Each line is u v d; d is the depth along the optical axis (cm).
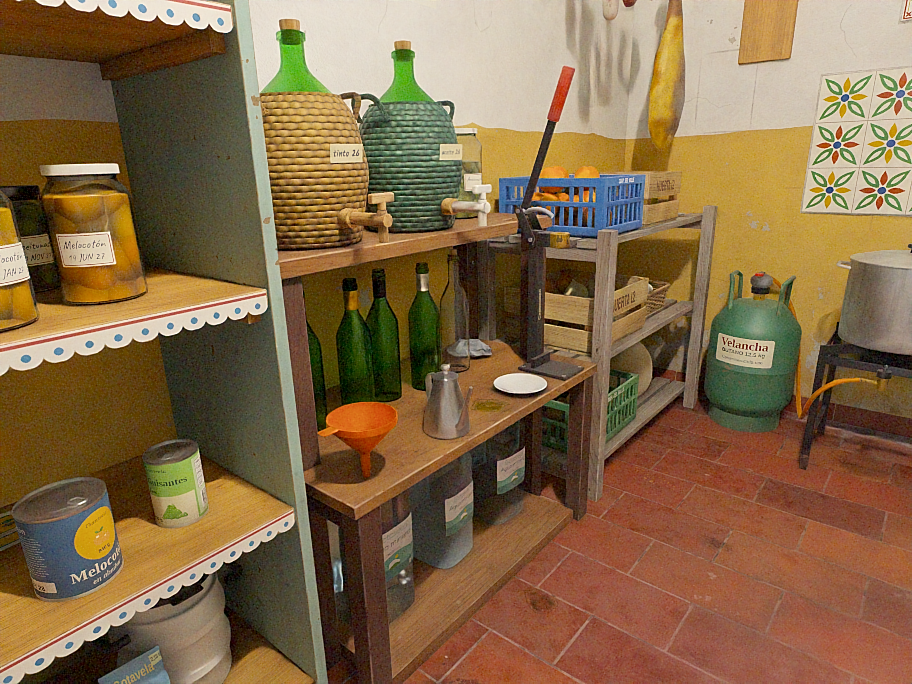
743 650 120.8
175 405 111.5
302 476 91.1
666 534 158.2
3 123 85.8
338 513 99.7
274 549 99.7
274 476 93.2
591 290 186.2
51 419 97.7
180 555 80.9
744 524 161.6
